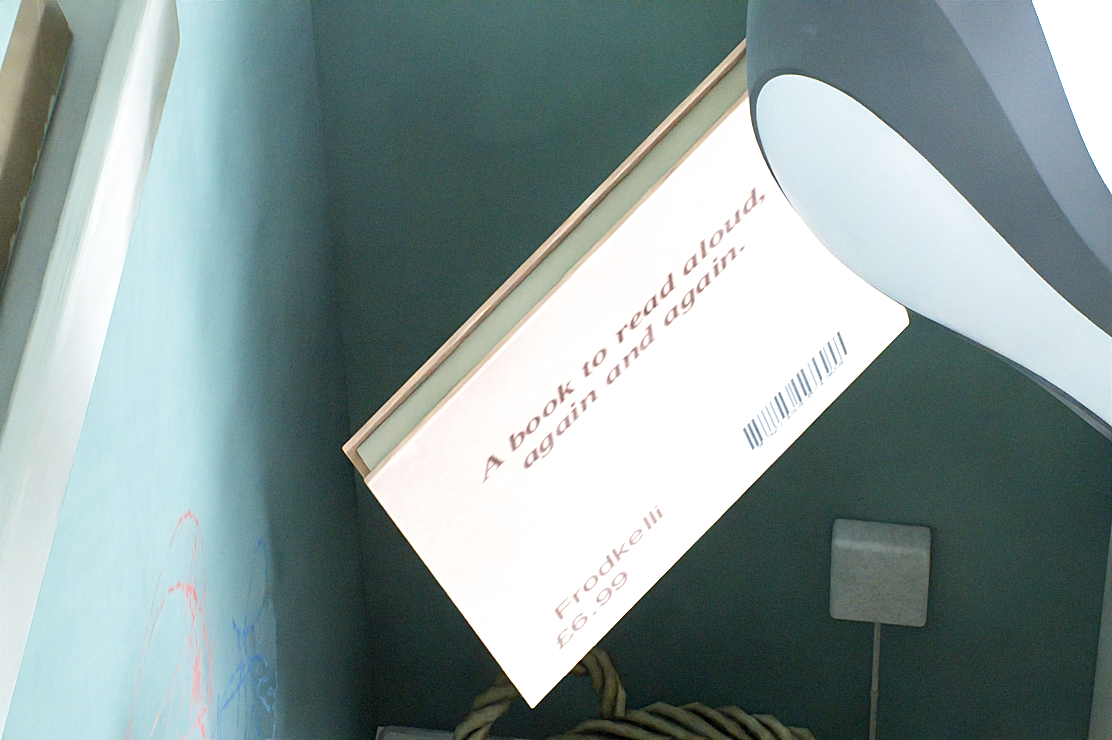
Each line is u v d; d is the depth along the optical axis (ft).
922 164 2.406
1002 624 7.011
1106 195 2.383
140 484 5.102
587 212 3.394
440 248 6.555
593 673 6.791
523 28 6.179
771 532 6.932
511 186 6.428
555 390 3.493
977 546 6.875
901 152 2.409
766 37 2.484
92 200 3.372
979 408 6.629
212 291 5.523
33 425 3.198
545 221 6.472
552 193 6.425
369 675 7.338
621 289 3.452
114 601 4.983
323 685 6.776
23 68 3.487
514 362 3.399
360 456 3.381
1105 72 2.402
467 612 3.678
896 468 6.765
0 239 3.394
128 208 3.489
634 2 6.105
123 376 4.955
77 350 3.317
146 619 5.195
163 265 5.166
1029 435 6.657
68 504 4.684
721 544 6.975
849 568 6.866
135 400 5.037
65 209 3.367
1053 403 6.593
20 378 3.234
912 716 7.232
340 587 6.904
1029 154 2.372
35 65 3.512
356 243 6.577
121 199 3.457
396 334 6.719
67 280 3.308
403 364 6.770
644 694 7.306
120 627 5.030
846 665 7.158
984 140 2.379
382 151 6.416
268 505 6.099
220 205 5.545
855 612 6.946
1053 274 2.401
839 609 6.947
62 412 3.274
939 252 2.444
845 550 6.834
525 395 3.457
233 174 5.632
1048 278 2.405
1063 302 2.415
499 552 3.639
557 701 7.360
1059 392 2.512
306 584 6.522
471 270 6.581
